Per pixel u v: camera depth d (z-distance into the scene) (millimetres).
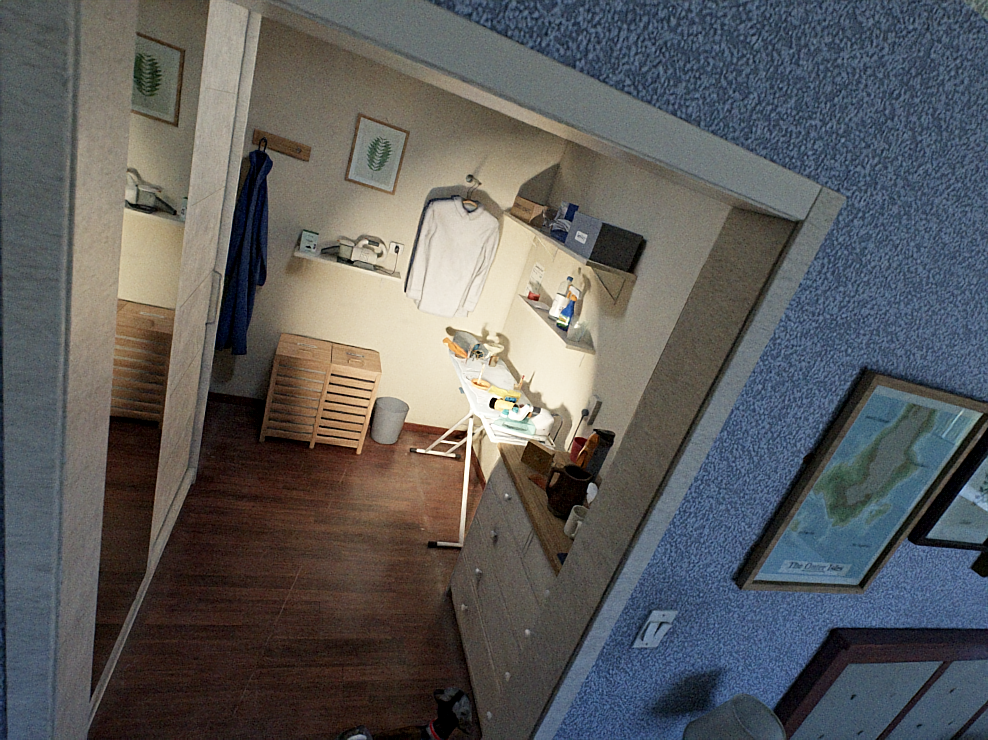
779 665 1426
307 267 3269
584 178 3038
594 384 2520
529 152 3329
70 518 740
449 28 577
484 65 602
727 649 1318
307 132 2960
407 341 3662
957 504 1285
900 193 850
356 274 3371
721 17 659
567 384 2765
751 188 761
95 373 724
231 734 1752
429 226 3188
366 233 3279
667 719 1389
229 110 1972
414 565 2721
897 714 1696
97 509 852
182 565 2273
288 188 3056
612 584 1075
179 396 2119
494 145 3255
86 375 693
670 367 1029
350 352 3378
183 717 1751
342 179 3111
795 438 1041
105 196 639
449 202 3148
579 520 1796
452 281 3375
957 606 1561
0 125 513
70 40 501
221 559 2367
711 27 662
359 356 3366
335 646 2163
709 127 717
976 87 801
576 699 1233
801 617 1348
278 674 1983
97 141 589
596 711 1281
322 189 3106
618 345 2394
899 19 723
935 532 1315
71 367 641
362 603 2400
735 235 934
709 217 1990
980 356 1085
